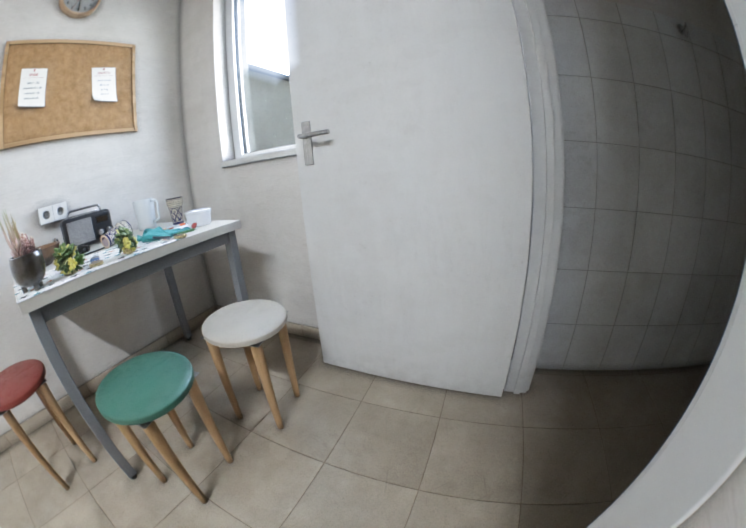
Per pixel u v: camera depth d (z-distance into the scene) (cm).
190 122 158.0
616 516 10.1
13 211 75.4
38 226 88.2
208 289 190.6
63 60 81.4
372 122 93.6
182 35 142.0
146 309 146.4
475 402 100.7
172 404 57.8
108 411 51.0
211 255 182.2
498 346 94.8
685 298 67.5
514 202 79.9
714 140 44.8
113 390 58.6
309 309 157.4
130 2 104.0
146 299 146.6
